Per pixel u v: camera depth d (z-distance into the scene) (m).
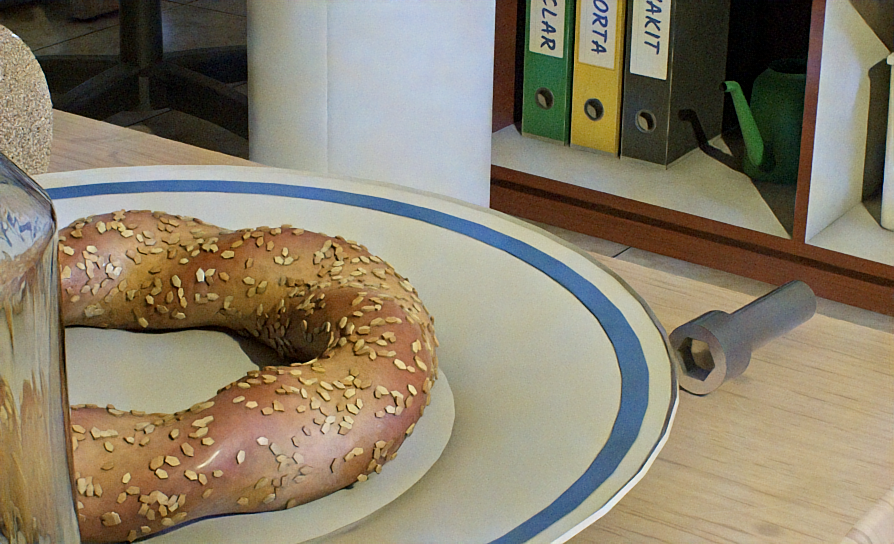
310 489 0.386
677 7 2.448
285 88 2.147
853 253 2.267
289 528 0.381
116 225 0.465
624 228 2.483
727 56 2.624
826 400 0.452
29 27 3.463
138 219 0.471
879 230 2.342
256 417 0.378
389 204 0.521
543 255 0.487
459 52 2.143
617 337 0.443
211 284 0.457
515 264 0.486
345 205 0.523
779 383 0.460
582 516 0.361
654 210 2.409
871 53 2.344
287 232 0.462
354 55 2.097
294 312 0.441
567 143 2.623
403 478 0.402
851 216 2.386
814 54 2.205
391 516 0.377
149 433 0.373
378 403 0.396
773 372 0.466
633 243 2.482
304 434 0.384
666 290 0.513
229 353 0.458
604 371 0.429
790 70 2.552
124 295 0.463
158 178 0.536
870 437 0.434
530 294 0.471
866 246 2.290
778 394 0.454
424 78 2.124
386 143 2.140
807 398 0.453
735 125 2.705
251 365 0.452
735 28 2.626
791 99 2.448
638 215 2.463
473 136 2.208
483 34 2.176
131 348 0.459
